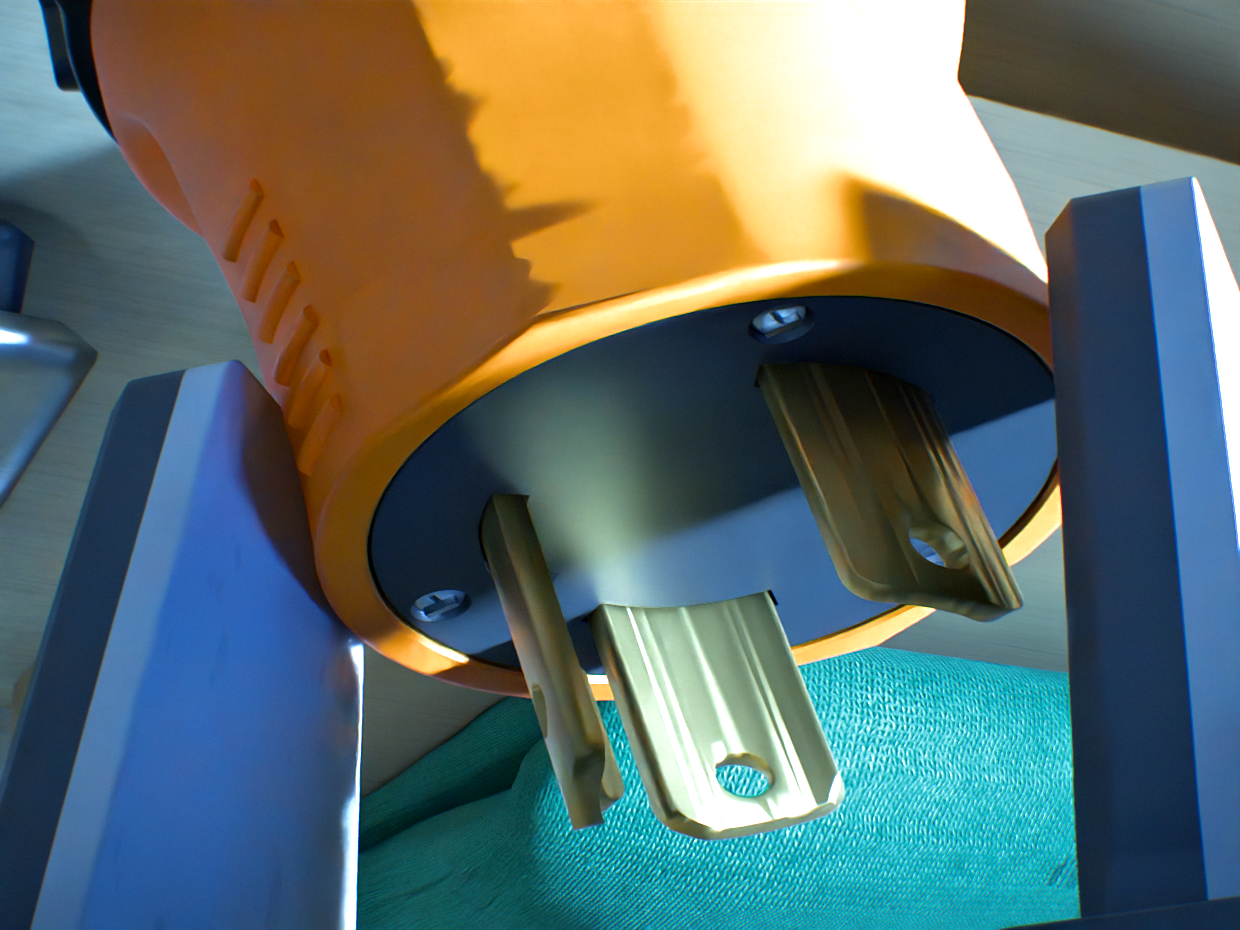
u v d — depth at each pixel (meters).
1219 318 0.154
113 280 0.495
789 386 0.168
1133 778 0.129
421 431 0.166
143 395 0.177
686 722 0.183
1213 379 0.147
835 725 0.428
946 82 0.186
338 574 0.177
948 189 0.173
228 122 0.185
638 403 0.169
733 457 0.176
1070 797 0.437
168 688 0.159
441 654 0.188
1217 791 0.126
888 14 0.186
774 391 0.167
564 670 0.166
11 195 0.464
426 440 0.168
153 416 0.175
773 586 0.190
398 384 0.167
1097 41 0.394
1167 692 0.132
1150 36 0.391
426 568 0.179
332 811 0.176
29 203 0.467
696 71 0.171
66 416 0.558
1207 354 0.148
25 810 0.152
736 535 0.184
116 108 0.201
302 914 0.168
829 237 0.163
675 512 0.180
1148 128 0.417
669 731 0.182
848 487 0.163
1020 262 0.172
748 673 0.187
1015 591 0.165
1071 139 0.424
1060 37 0.393
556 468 0.173
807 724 0.184
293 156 0.180
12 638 0.703
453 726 0.527
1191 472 0.142
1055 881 0.443
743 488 0.179
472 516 0.175
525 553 0.171
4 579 0.658
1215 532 0.138
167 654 0.160
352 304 0.173
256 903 0.163
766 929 0.447
